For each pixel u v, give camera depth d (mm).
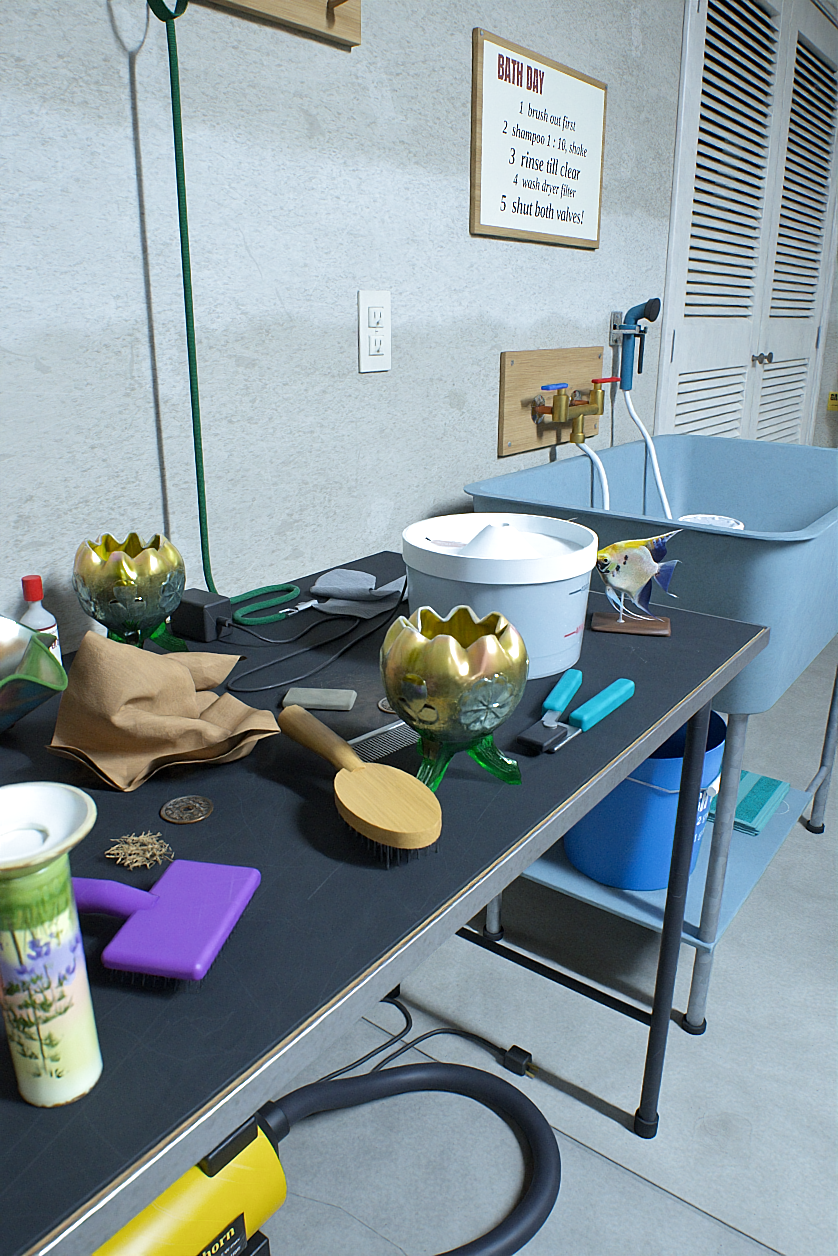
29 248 876
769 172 2505
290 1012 470
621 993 1558
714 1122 1300
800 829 2053
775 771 2315
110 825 641
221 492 1141
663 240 2030
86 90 886
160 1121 403
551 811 665
